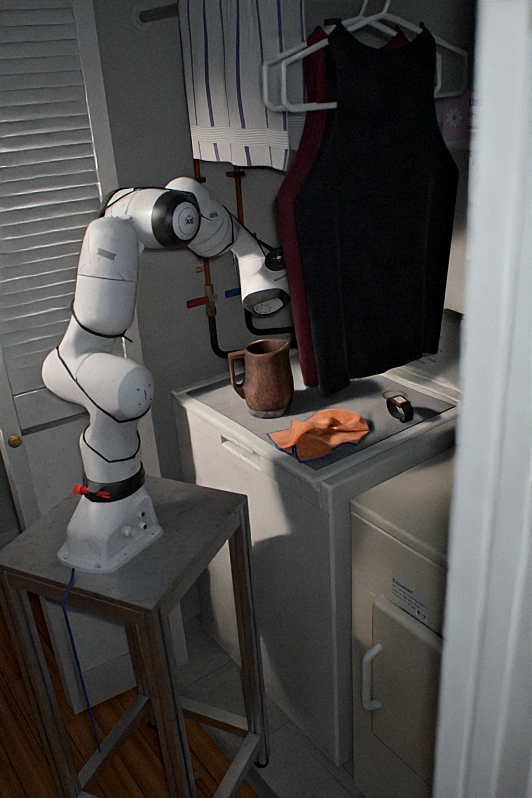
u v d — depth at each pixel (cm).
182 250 196.7
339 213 118.5
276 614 185.1
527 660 48.9
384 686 146.0
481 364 42.1
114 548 134.7
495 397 42.2
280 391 171.9
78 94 150.2
